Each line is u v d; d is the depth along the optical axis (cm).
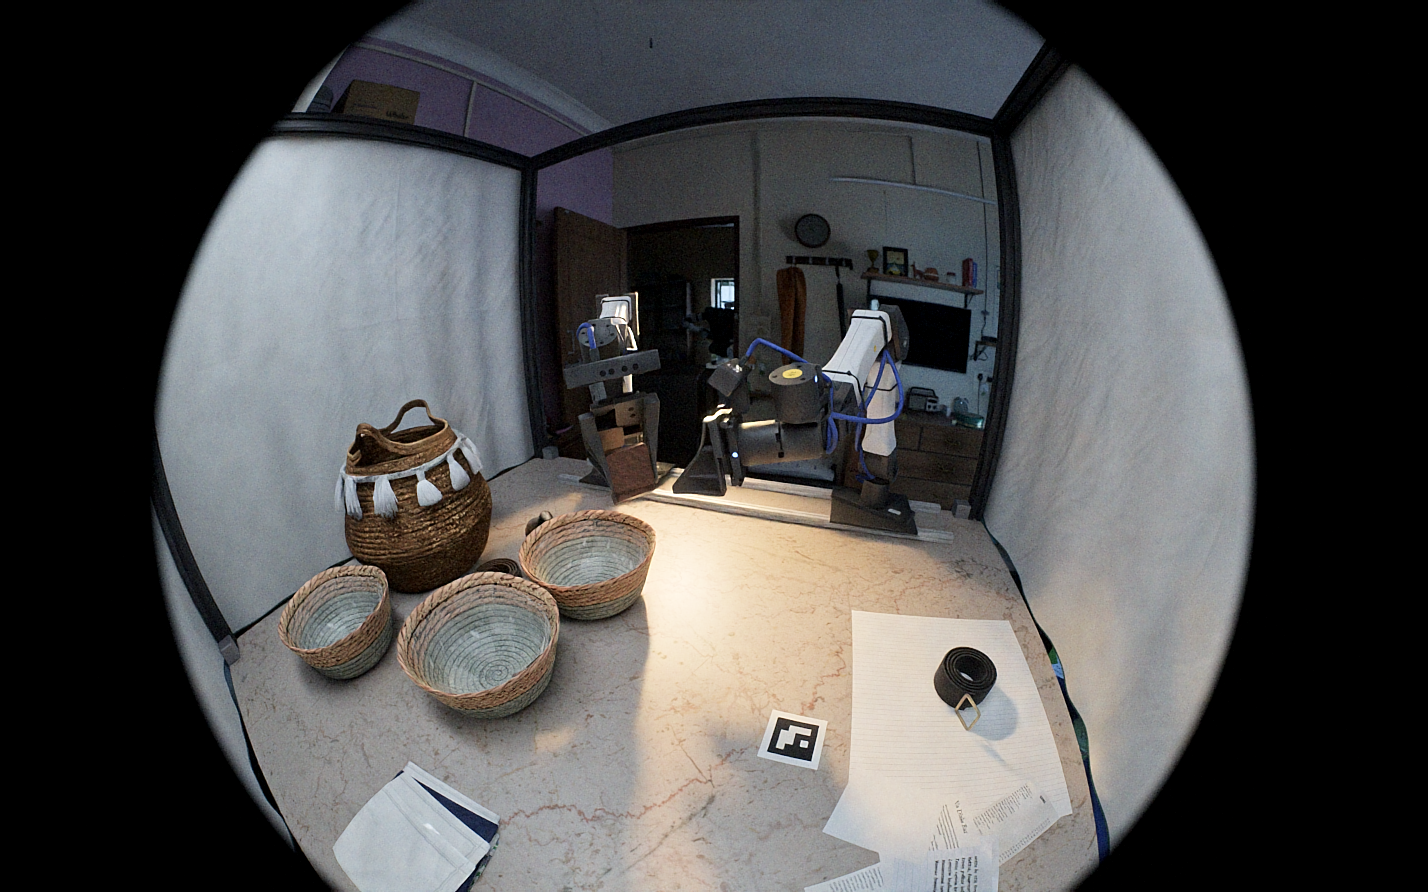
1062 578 41.2
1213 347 10.9
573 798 28.2
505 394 106.0
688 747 35.3
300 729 22.8
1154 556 21.2
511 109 127.0
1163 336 19.3
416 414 76.6
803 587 61.8
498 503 90.1
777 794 29.4
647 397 51.6
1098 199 24.5
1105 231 25.7
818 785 29.9
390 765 25.2
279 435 42.8
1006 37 46.1
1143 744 12.7
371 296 57.8
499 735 33.8
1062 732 26.3
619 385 50.6
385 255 57.5
